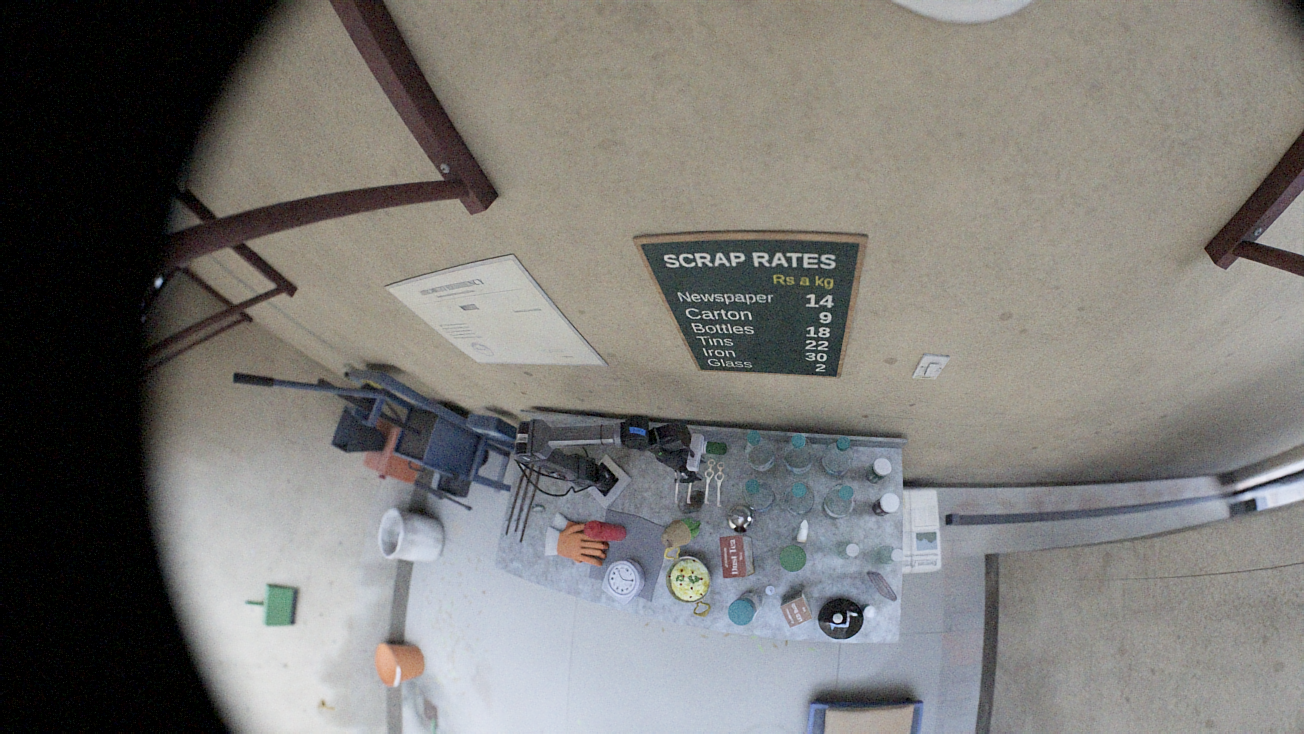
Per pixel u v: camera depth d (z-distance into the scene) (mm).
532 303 559
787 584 912
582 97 242
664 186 354
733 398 907
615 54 208
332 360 921
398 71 133
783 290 504
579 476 867
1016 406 802
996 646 1301
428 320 609
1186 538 512
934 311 521
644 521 998
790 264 454
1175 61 112
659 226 411
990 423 919
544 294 536
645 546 965
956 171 303
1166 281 343
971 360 636
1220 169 169
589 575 923
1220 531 414
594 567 934
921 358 647
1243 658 244
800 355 669
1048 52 165
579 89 234
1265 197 146
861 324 576
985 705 1215
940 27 176
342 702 664
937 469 1435
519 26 159
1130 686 524
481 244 416
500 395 1075
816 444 1087
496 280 494
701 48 212
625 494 1037
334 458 1087
